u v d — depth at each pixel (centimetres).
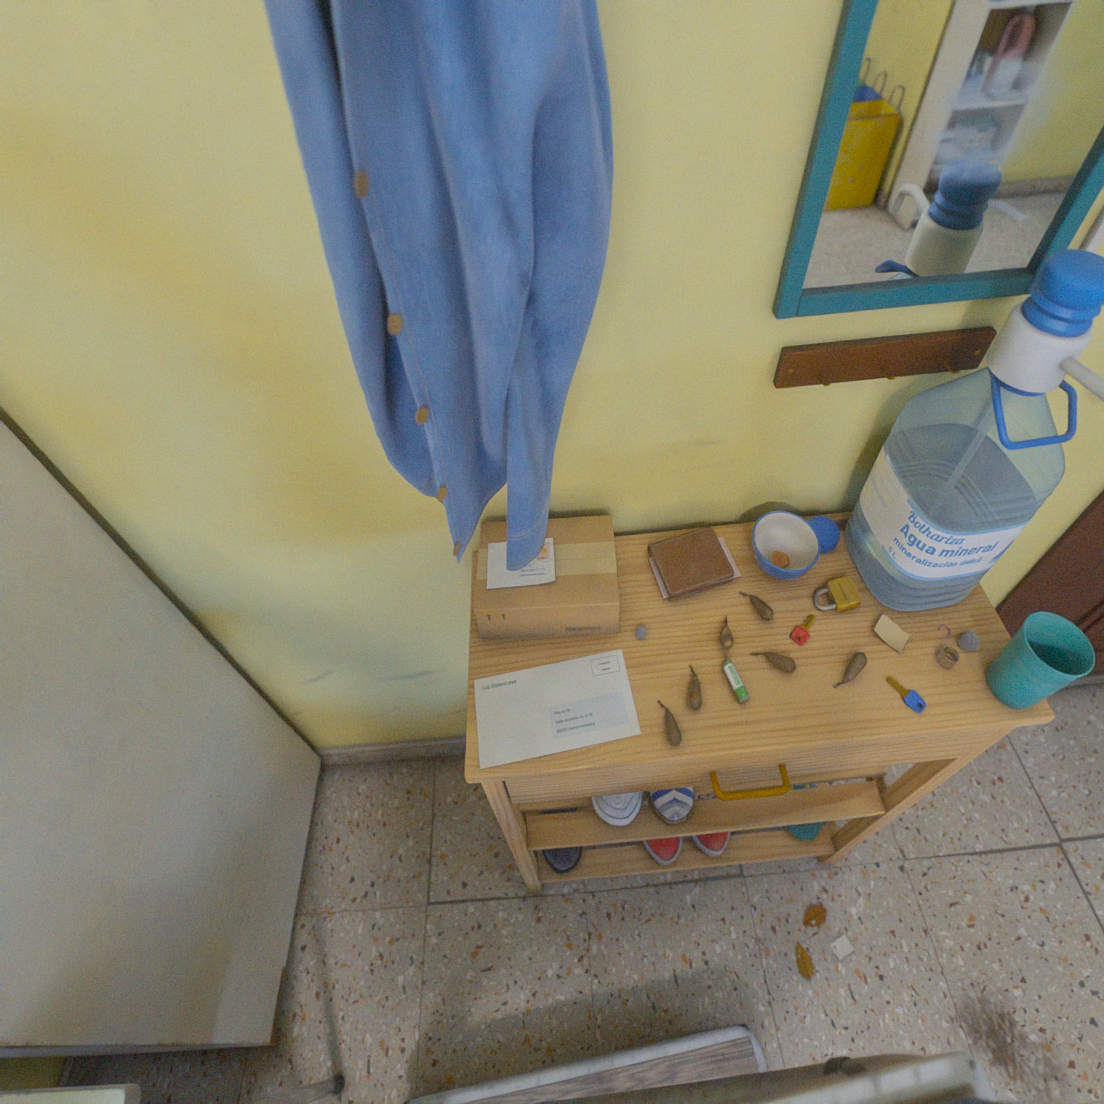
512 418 56.7
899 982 117.3
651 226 57.6
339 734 142.2
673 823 102.1
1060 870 126.1
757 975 120.1
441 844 140.3
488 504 85.5
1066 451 84.6
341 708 131.7
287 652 112.6
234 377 67.2
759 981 119.5
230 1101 114.6
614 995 120.2
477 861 137.5
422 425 69.7
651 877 132.5
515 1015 119.5
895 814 102.0
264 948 114.7
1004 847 129.7
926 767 89.0
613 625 78.6
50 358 63.8
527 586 77.5
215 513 83.4
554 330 57.1
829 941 122.5
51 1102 59.4
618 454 79.9
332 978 125.7
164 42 44.7
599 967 123.3
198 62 45.7
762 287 63.0
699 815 103.9
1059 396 76.7
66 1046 70.9
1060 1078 106.6
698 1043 103.8
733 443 79.6
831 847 123.7
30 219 53.3
